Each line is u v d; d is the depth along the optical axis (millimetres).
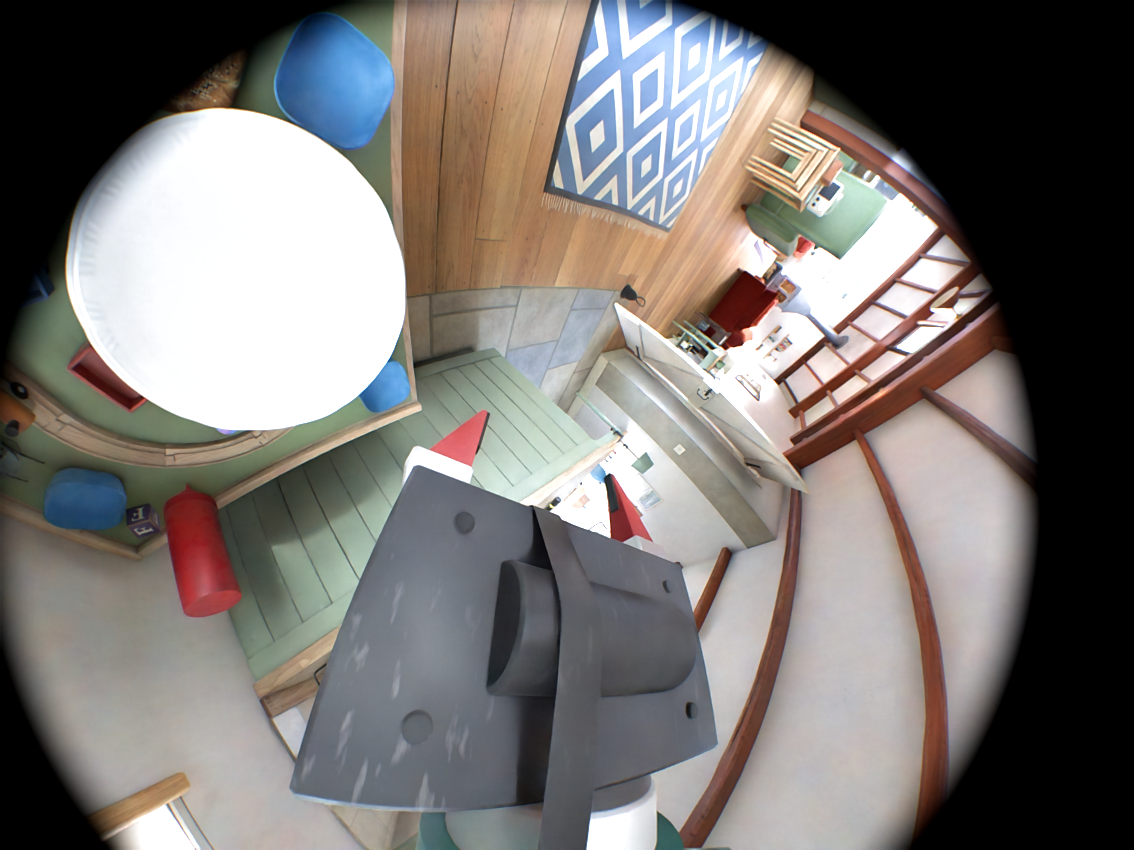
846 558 959
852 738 406
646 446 2291
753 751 672
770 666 890
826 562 1077
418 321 857
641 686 56
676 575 103
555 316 1328
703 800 597
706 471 1929
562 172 599
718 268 2002
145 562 272
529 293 1068
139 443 183
